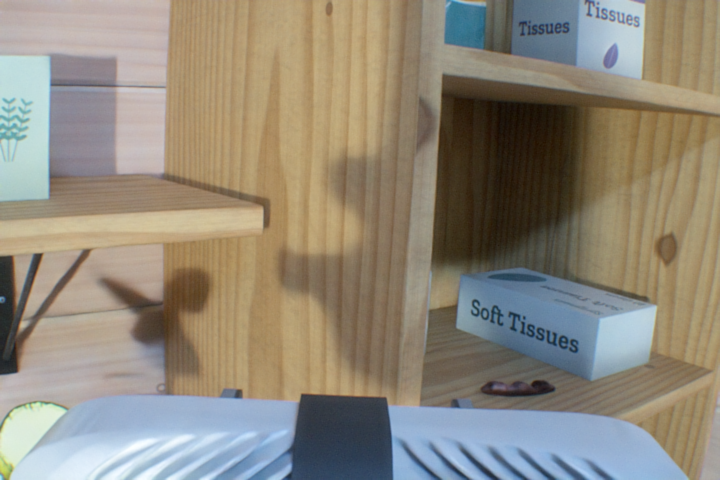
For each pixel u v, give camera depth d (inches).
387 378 18.99
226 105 25.15
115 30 27.80
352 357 20.18
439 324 37.89
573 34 29.06
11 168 20.10
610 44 29.79
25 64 19.75
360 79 18.99
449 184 39.96
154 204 20.77
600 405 27.46
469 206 41.21
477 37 27.83
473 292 36.13
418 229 17.99
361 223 19.42
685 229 32.57
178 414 3.54
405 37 17.44
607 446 3.38
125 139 28.98
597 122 36.20
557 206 38.79
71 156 27.71
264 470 3.26
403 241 18.10
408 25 17.32
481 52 18.48
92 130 28.05
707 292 31.80
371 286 19.27
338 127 19.93
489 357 32.94
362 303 19.64
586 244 37.41
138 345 30.94
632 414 27.06
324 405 3.64
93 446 3.21
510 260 41.84
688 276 32.59
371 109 18.72
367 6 18.52
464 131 39.94
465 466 3.24
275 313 23.39
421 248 18.17
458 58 18.02
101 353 29.94
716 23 30.11
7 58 19.42
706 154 31.32
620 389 29.20
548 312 32.03
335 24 19.69
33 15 25.66
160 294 31.18
